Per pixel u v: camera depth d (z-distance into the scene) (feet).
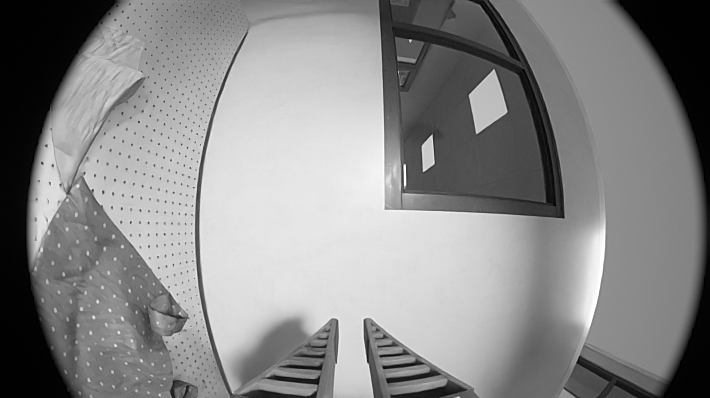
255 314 1.596
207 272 1.545
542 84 1.879
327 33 1.590
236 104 1.532
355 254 1.667
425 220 1.714
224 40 1.087
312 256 1.636
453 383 0.179
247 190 1.574
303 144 1.611
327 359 0.244
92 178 0.311
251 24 1.480
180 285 1.127
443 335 1.756
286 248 1.616
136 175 0.669
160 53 0.472
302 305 1.635
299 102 1.595
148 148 0.730
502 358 1.850
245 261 1.583
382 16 1.687
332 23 1.589
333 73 1.615
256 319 1.597
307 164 1.618
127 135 0.512
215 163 1.533
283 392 0.172
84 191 0.250
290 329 1.627
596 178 2.027
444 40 1.816
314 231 1.634
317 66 1.597
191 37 0.665
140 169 0.697
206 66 1.035
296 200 1.616
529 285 1.851
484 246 1.774
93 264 0.332
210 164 1.528
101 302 0.340
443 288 1.742
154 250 0.877
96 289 0.325
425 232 1.716
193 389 0.842
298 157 1.610
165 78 0.650
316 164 1.625
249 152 1.566
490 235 1.778
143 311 0.662
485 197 1.871
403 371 0.216
